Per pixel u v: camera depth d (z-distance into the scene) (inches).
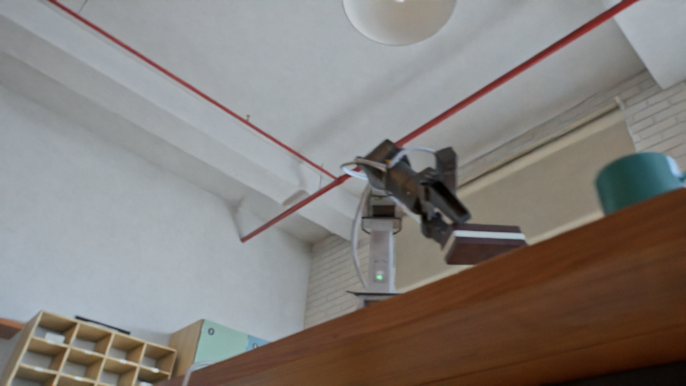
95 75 129.24
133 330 145.99
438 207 30.41
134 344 136.86
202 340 138.40
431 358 25.01
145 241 160.26
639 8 106.42
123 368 133.51
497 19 121.87
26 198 139.80
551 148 141.44
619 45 126.03
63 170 150.56
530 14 120.27
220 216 185.87
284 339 27.93
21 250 133.55
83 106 153.11
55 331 131.19
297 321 191.47
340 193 178.66
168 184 175.31
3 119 144.14
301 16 123.95
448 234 29.66
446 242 29.89
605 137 129.76
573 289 18.17
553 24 122.15
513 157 148.85
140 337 146.60
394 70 136.26
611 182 20.11
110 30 129.90
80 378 120.34
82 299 139.45
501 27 123.62
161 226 166.60
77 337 134.34
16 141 144.20
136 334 146.13
